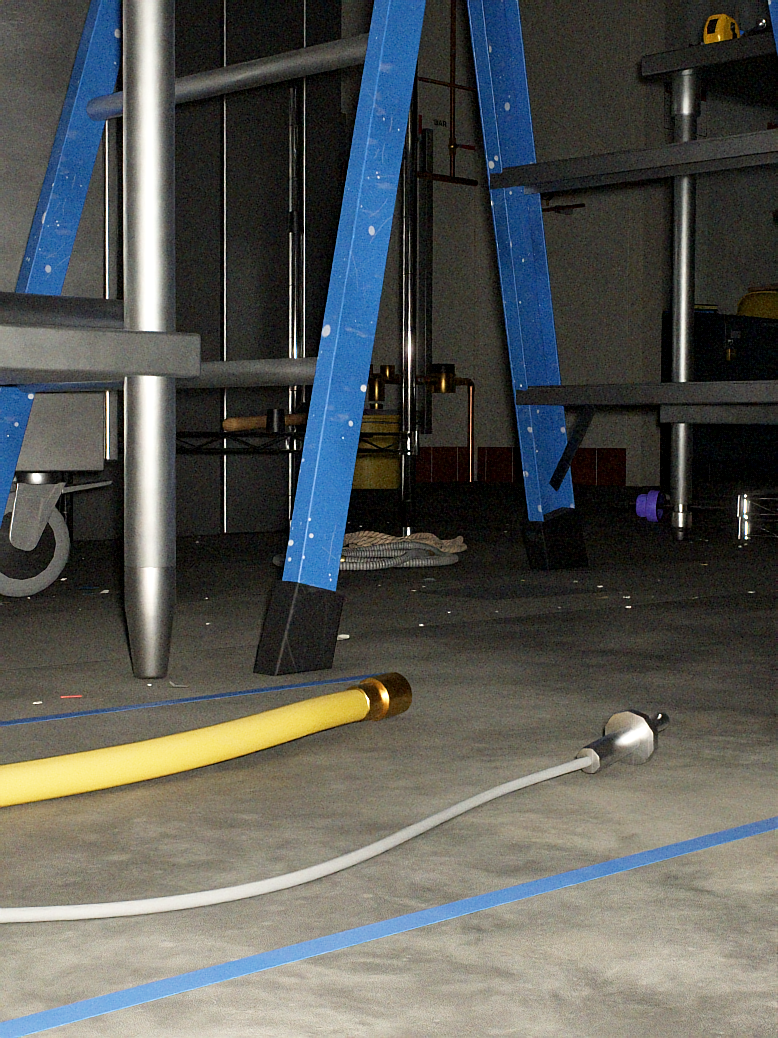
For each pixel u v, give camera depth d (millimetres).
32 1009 567
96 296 1979
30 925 664
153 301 1310
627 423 6566
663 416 3111
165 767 931
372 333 1443
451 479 7084
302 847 792
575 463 6762
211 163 3194
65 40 1946
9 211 1920
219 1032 546
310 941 644
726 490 6071
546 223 6838
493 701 1229
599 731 1106
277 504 3336
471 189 7103
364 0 6650
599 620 1772
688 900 704
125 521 1330
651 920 675
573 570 2430
